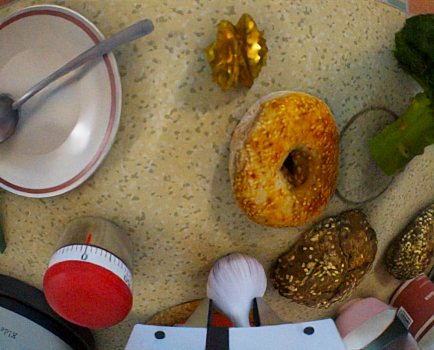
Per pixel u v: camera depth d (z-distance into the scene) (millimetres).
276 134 156
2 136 140
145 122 171
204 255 227
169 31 148
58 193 163
